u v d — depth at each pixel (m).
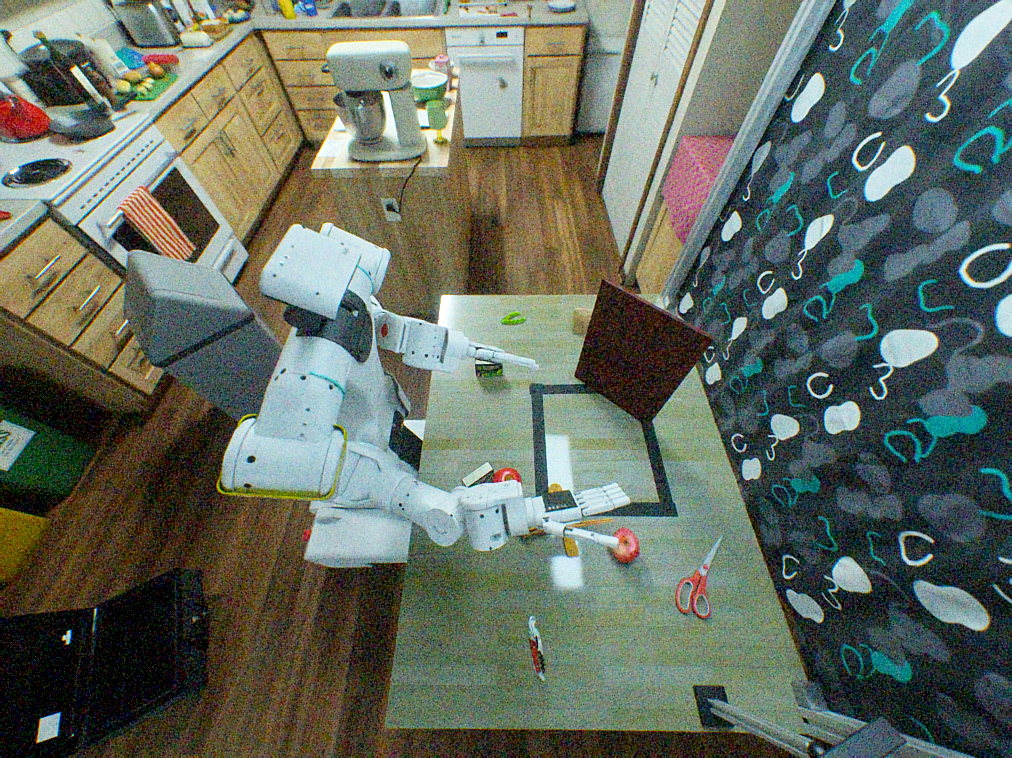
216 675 1.344
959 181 0.514
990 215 0.475
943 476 0.535
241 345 1.527
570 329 1.281
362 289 0.652
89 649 1.287
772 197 0.873
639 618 0.817
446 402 1.125
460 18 2.657
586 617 0.819
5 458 1.487
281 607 1.456
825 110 0.730
